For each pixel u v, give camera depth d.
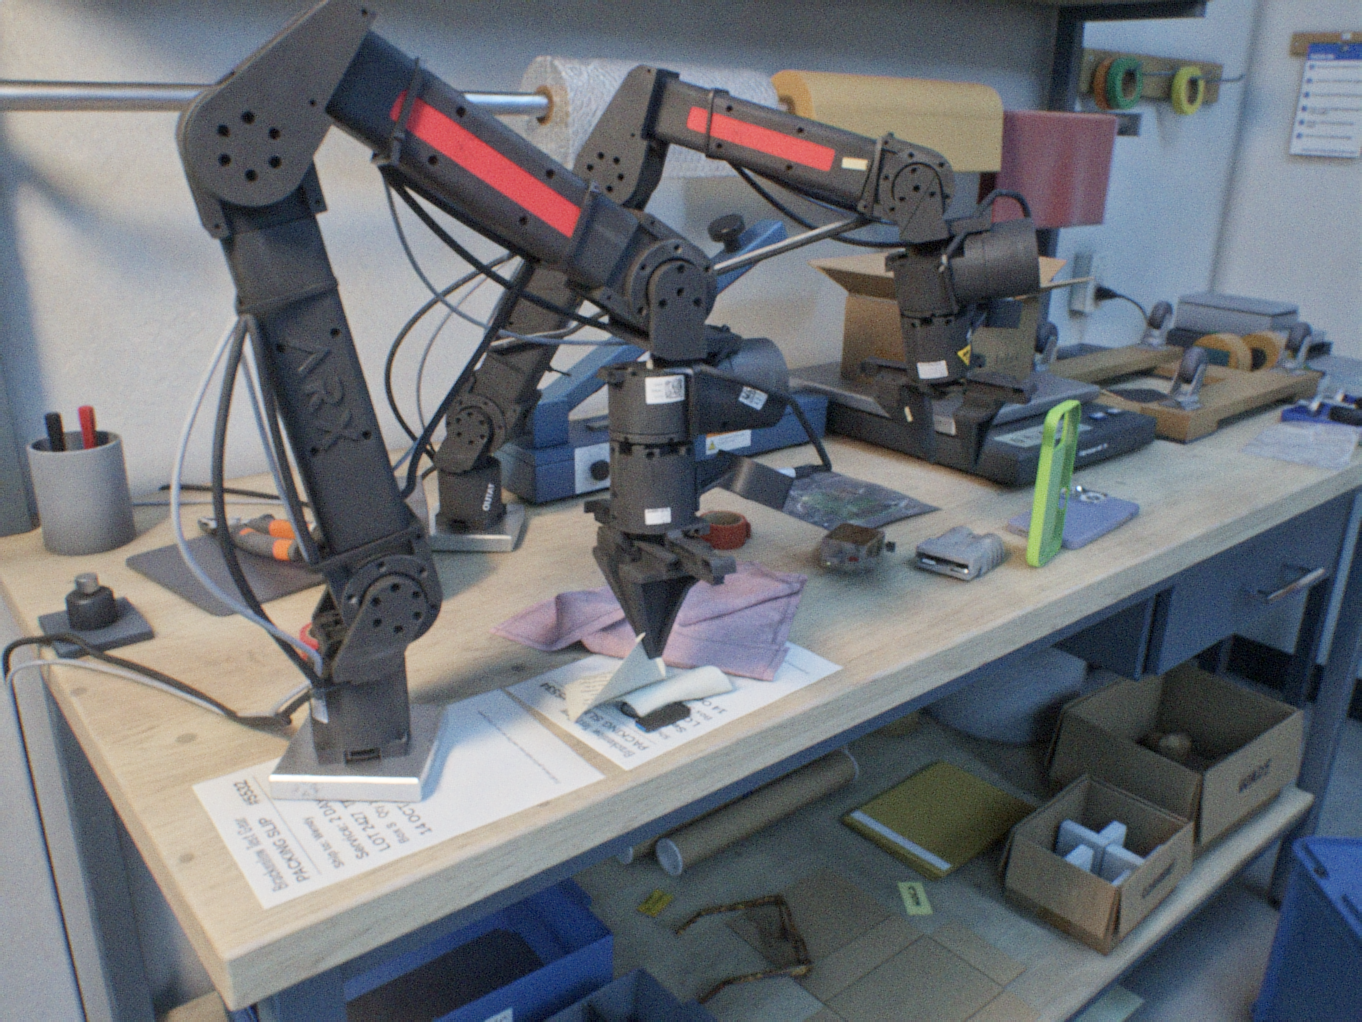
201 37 1.100
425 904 0.616
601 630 0.864
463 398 1.013
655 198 1.516
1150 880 1.482
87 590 0.851
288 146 0.539
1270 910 1.930
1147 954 1.527
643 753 0.727
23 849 1.206
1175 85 2.203
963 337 0.921
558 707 0.780
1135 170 2.277
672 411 0.698
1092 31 2.051
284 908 0.577
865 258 1.554
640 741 0.741
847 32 1.658
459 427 1.014
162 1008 1.370
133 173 1.095
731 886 1.590
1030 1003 1.386
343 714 0.662
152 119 1.092
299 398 0.595
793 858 1.654
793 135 0.880
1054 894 1.494
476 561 1.030
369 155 1.245
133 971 1.256
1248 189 2.527
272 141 0.535
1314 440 1.504
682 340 0.676
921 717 2.054
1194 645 1.362
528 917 1.512
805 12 1.595
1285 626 2.663
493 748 0.728
